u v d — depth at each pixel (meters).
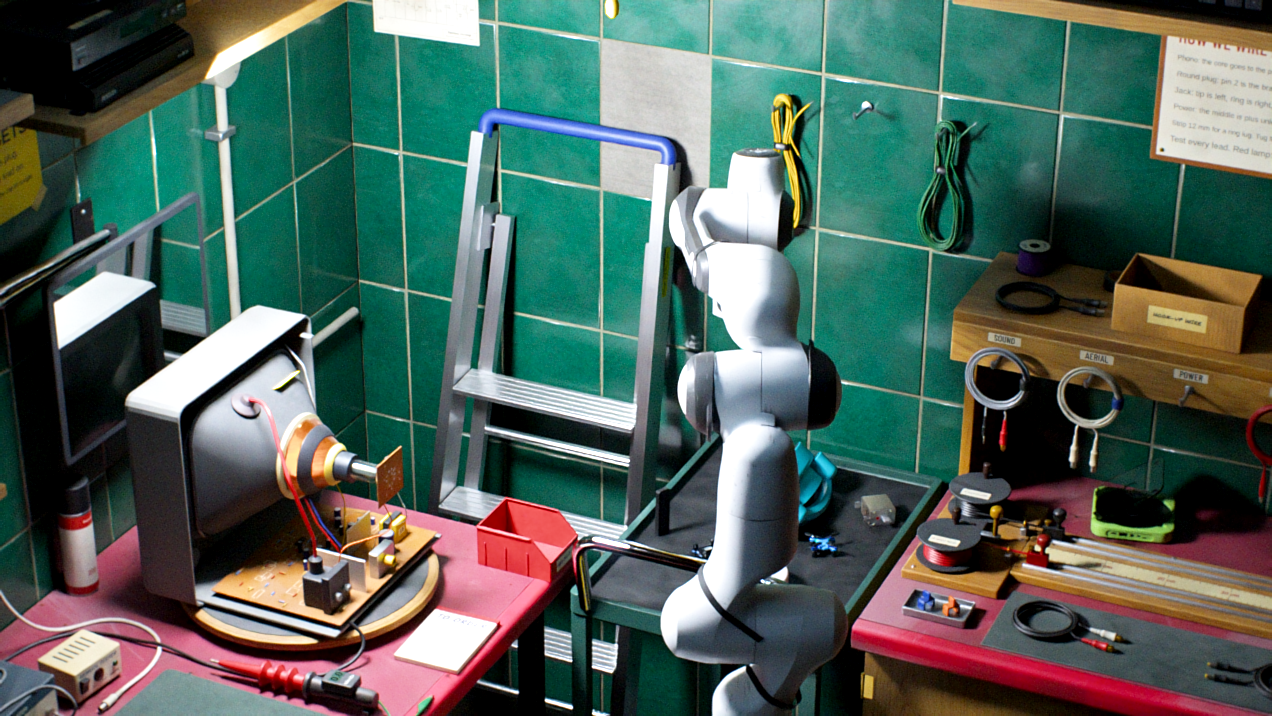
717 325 4.225
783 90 3.990
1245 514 3.926
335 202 4.381
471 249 4.259
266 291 4.218
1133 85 3.731
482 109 4.253
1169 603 3.652
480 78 4.229
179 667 3.594
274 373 3.728
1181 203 3.775
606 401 4.250
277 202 4.196
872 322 4.093
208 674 3.579
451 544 3.924
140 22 3.328
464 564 3.869
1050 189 3.860
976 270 3.973
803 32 3.933
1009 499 3.967
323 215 4.350
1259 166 3.689
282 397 3.697
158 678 3.552
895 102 3.914
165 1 3.364
